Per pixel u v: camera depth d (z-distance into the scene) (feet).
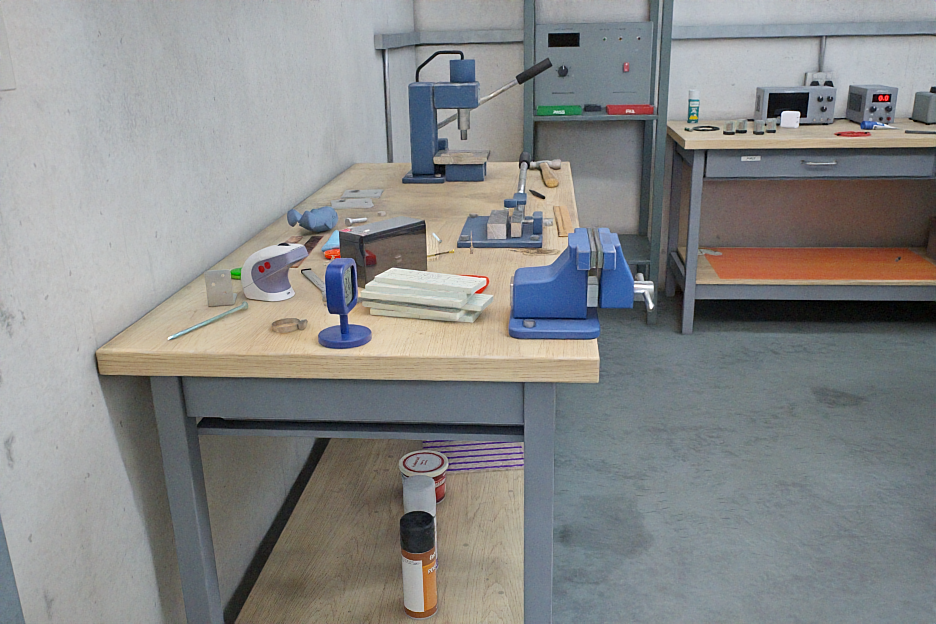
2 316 3.246
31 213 3.424
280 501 6.698
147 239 4.421
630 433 9.300
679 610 6.493
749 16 12.707
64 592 3.689
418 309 4.186
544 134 13.534
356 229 4.763
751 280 11.890
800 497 7.990
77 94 3.751
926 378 10.556
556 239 5.724
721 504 7.901
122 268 4.163
